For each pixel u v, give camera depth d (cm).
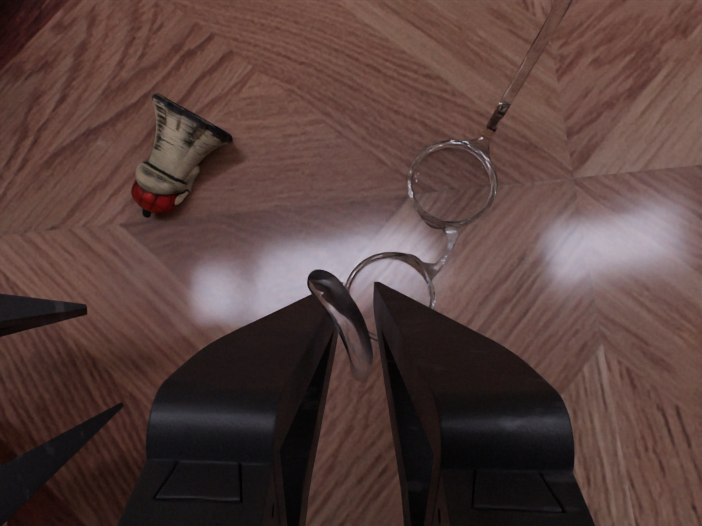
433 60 26.5
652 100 25.5
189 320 25.0
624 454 22.8
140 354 24.8
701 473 22.5
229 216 25.8
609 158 25.1
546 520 6.3
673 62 25.7
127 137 26.8
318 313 11.2
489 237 24.8
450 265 24.7
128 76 27.4
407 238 25.0
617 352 23.6
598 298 24.0
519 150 25.4
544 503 6.5
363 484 23.3
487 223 24.9
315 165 25.9
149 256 25.6
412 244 25.0
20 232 26.3
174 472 6.9
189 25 27.7
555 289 24.2
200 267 25.4
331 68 26.8
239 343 9.1
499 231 24.8
